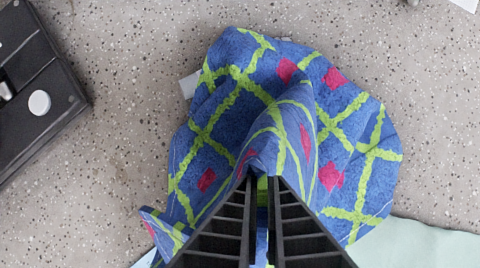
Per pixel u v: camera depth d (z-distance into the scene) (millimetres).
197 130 320
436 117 342
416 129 342
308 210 128
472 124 340
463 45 349
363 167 321
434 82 346
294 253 114
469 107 342
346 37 354
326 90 322
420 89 346
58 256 344
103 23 366
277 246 109
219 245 115
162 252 230
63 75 331
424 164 338
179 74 357
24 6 341
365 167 321
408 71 348
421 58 349
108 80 360
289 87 305
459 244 324
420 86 346
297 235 124
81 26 367
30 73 333
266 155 168
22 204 351
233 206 132
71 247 344
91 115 357
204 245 117
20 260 345
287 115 225
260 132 197
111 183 349
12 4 341
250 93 304
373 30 354
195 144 325
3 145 327
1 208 351
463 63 347
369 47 352
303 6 359
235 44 305
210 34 360
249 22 360
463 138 339
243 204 142
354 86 321
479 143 338
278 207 130
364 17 356
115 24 366
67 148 355
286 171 184
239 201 142
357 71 350
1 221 350
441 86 345
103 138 354
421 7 354
